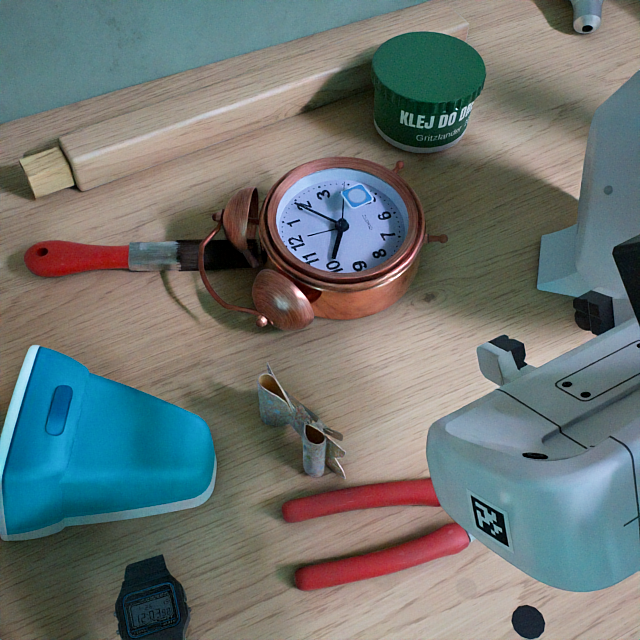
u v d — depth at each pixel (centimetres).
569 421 27.8
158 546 45.7
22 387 41.7
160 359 53.1
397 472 48.7
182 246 57.2
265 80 64.8
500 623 43.6
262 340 54.1
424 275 57.7
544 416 28.4
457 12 76.8
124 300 55.9
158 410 44.5
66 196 61.6
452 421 29.4
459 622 43.6
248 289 56.7
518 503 25.5
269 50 72.7
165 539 46.0
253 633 43.0
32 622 43.1
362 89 69.1
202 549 45.7
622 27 75.9
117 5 63.5
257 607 43.8
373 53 67.2
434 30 69.2
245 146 65.2
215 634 43.0
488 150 65.6
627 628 43.6
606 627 43.6
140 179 62.8
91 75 67.3
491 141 66.2
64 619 43.3
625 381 29.1
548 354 54.0
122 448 42.5
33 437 40.4
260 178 63.1
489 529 27.6
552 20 76.3
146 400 44.6
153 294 56.2
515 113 68.3
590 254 48.3
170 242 57.5
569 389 29.5
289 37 74.0
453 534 44.9
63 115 67.0
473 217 61.2
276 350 53.7
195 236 59.5
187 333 54.4
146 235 59.4
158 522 46.5
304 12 72.6
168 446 43.6
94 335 54.1
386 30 69.1
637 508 25.3
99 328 54.4
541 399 29.4
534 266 58.4
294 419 47.4
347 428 50.4
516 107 68.8
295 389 52.0
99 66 67.0
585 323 37.9
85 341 53.8
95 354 53.2
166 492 44.3
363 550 45.8
